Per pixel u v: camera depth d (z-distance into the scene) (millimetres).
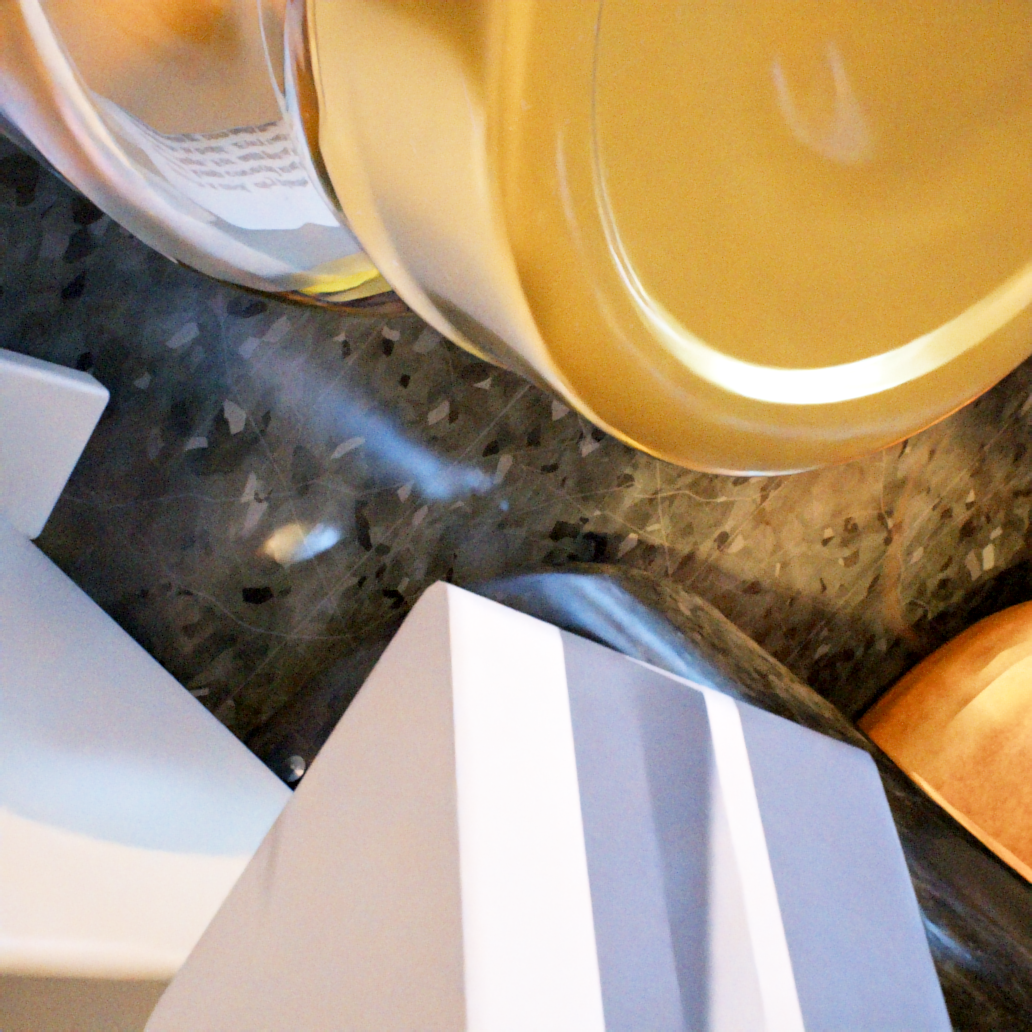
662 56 108
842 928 56
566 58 103
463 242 110
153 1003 205
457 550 275
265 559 256
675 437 120
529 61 102
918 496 330
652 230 113
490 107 103
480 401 265
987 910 236
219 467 245
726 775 59
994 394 329
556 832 54
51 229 218
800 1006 53
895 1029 54
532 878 52
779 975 53
